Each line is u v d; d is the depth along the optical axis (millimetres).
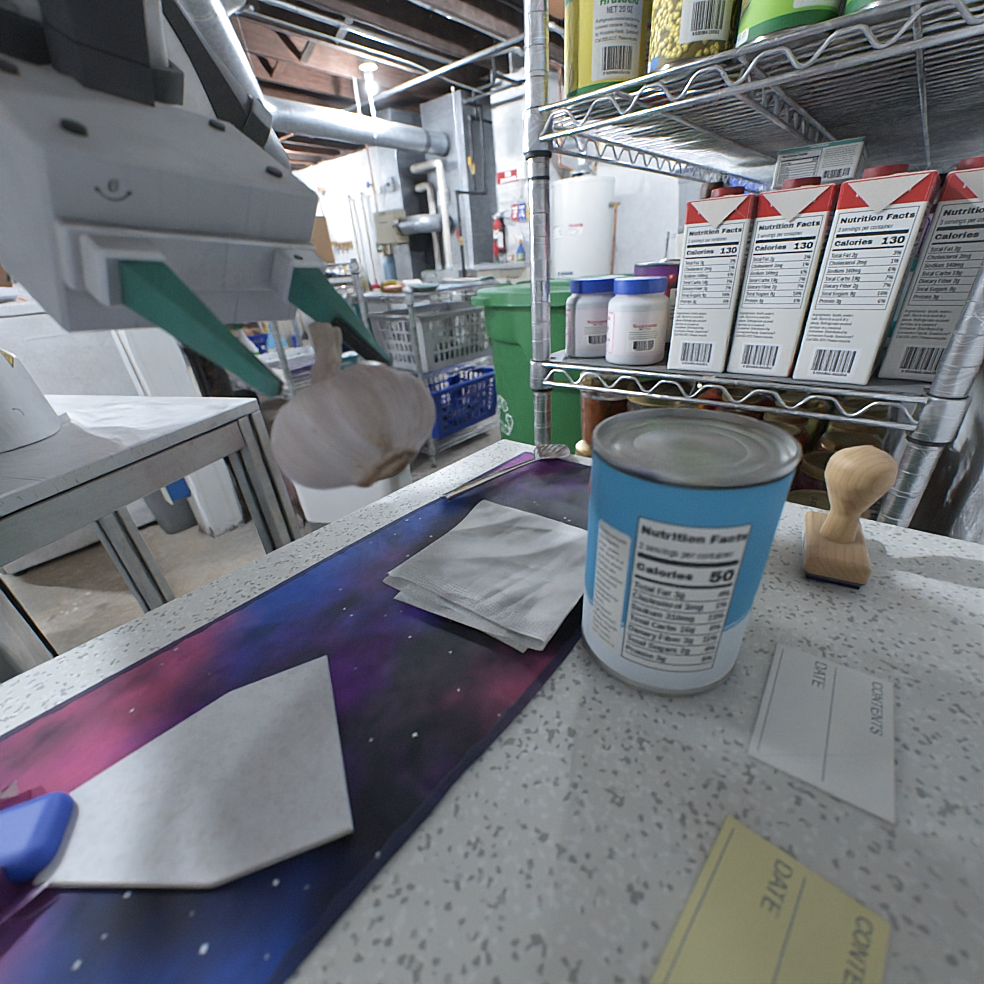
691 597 174
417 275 4858
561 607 245
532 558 295
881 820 156
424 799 170
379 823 164
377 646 241
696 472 159
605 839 156
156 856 155
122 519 775
